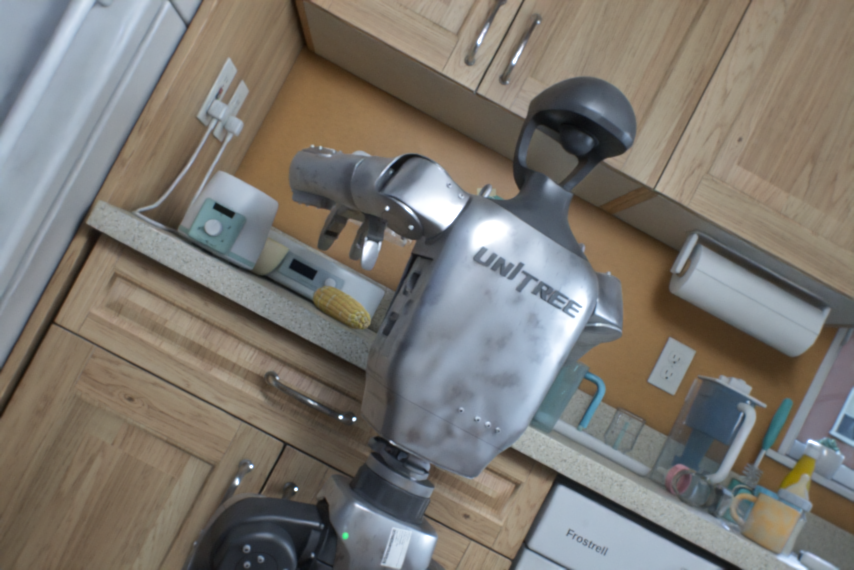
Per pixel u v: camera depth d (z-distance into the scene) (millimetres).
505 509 1181
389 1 1458
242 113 1575
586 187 1695
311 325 1129
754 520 1268
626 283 1804
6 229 994
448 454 882
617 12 1483
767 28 1498
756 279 1573
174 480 1150
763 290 1562
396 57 1506
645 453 1780
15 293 1068
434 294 851
